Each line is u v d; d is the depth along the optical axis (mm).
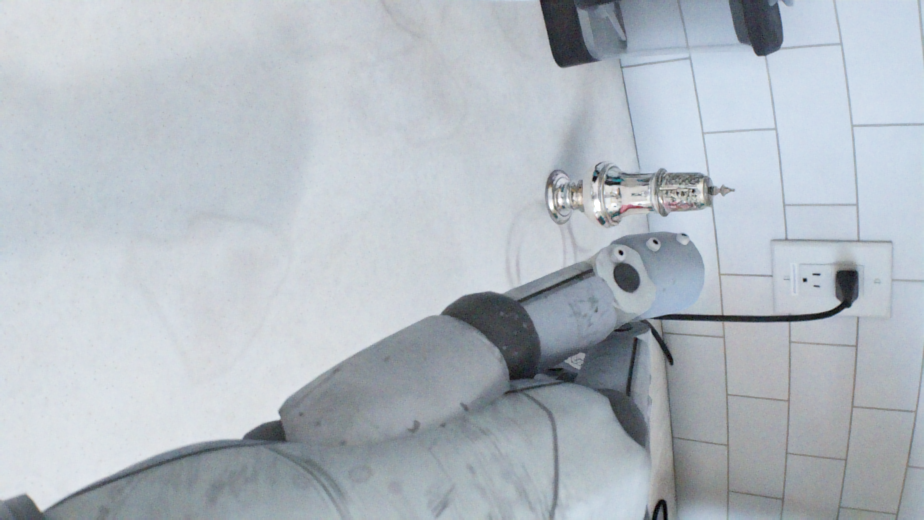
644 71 569
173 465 64
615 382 97
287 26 282
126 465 223
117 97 217
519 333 93
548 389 89
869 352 526
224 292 263
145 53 225
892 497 555
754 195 550
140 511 57
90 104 208
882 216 474
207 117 252
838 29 435
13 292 186
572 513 75
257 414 277
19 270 188
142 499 58
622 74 585
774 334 590
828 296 532
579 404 84
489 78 413
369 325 333
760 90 505
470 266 401
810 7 443
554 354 99
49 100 193
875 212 477
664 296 112
